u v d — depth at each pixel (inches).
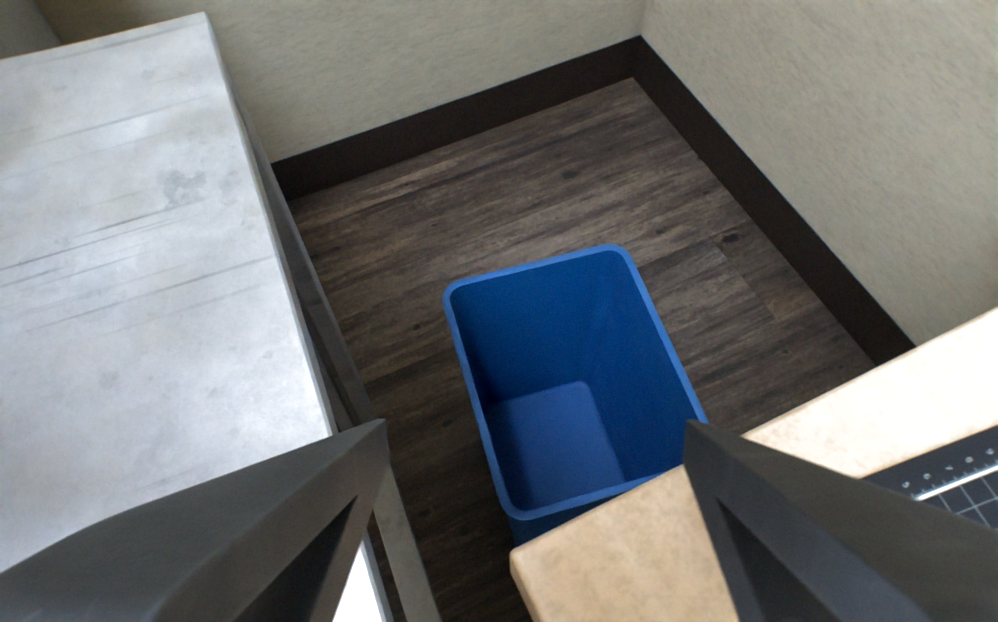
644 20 53.56
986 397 12.33
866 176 39.71
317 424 11.47
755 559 4.58
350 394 30.68
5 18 28.03
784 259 49.11
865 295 43.33
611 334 38.09
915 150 36.06
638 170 53.21
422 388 44.48
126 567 3.06
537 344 39.50
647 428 35.94
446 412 43.66
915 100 34.91
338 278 48.62
